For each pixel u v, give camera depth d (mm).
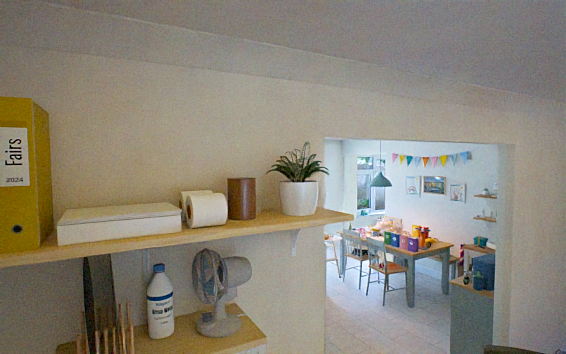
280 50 1231
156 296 1002
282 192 1162
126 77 1051
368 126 1594
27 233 726
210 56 1154
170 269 1147
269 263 1347
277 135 1341
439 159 5046
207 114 1191
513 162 2355
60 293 984
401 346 3271
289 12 937
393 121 1682
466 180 4670
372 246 4707
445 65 1480
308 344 1466
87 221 797
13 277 925
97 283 1033
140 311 1102
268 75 1298
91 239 802
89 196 1013
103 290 1043
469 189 4635
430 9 920
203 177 1193
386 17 973
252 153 1288
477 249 4184
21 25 880
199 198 949
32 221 730
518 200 2396
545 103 2399
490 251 4085
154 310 1004
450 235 4922
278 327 1382
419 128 1789
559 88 1975
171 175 1136
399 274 5328
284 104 1351
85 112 998
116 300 1063
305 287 1444
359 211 7666
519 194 2400
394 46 1227
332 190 7054
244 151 1270
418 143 5381
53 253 725
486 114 2128
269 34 1103
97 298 1035
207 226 975
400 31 1081
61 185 974
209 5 889
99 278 1036
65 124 973
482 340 2708
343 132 1516
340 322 3781
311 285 1460
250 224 1014
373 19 987
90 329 837
